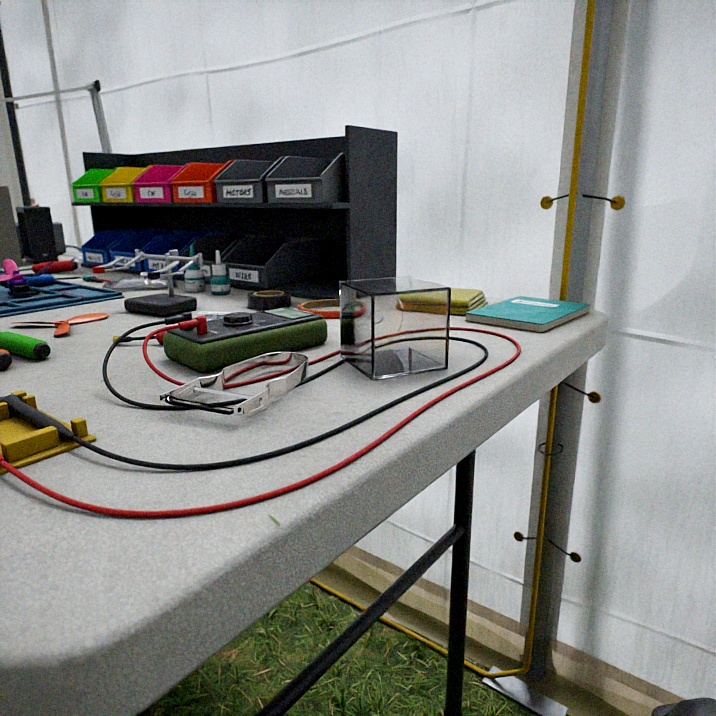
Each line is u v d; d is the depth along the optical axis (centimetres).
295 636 117.2
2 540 26.4
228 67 116.3
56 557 25.1
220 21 114.7
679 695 89.0
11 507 29.2
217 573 24.4
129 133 143.1
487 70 84.4
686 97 70.2
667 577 85.7
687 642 86.2
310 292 86.9
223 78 118.0
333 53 100.1
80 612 21.8
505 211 87.6
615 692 95.6
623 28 72.4
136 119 139.7
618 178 77.0
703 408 77.3
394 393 45.2
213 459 34.2
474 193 90.2
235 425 39.2
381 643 115.2
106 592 22.8
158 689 22.6
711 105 68.9
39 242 131.2
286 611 124.3
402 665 109.8
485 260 91.6
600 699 97.7
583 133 77.6
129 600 22.4
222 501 29.5
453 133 90.1
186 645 23.4
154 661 22.2
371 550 124.6
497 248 89.9
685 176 72.2
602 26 73.3
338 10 97.5
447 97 89.2
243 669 109.2
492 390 46.0
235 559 25.2
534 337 62.1
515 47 81.0
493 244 90.1
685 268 74.6
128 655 21.3
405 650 113.4
